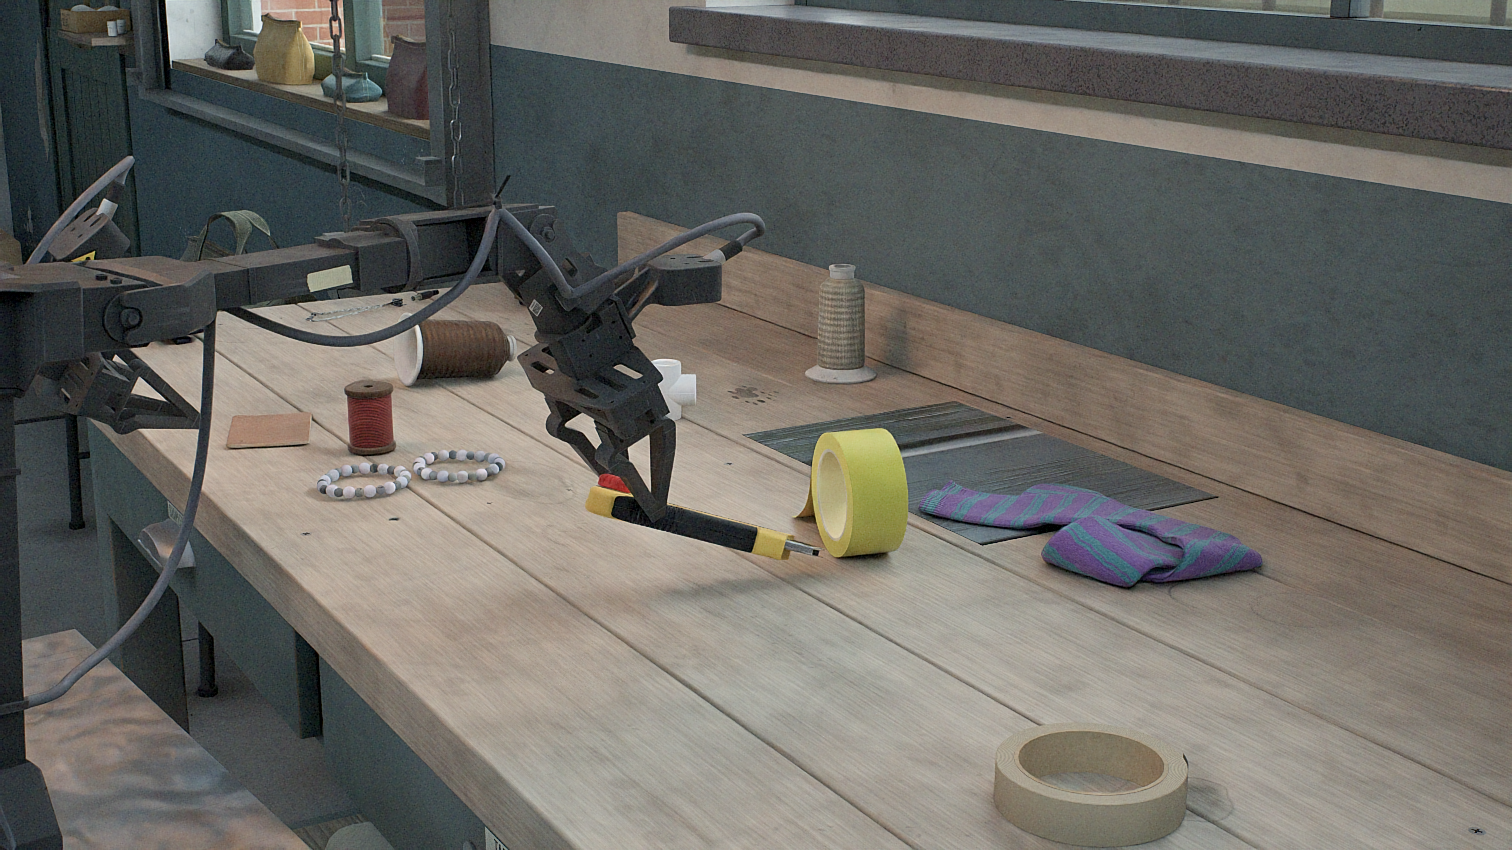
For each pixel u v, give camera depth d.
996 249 1.832
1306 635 1.250
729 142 2.246
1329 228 1.468
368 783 1.377
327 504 1.523
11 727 1.004
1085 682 1.175
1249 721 1.119
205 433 1.135
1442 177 1.370
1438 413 1.401
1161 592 1.327
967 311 1.874
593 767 1.060
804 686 1.169
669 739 1.095
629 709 1.136
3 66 6.330
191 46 4.454
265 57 3.890
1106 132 1.674
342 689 1.402
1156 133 1.620
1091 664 1.203
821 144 2.074
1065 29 1.854
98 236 1.366
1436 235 1.382
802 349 2.050
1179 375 1.620
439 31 2.811
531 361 1.309
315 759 3.063
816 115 2.075
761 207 2.202
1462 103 1.311
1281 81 1.451
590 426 1.749
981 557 1.402
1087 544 1.346
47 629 3.611
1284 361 1.527
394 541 1.435
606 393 1.223
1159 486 1.566
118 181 1.385
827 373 1.911
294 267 1.081
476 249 1.186
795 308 2.120
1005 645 1.234
